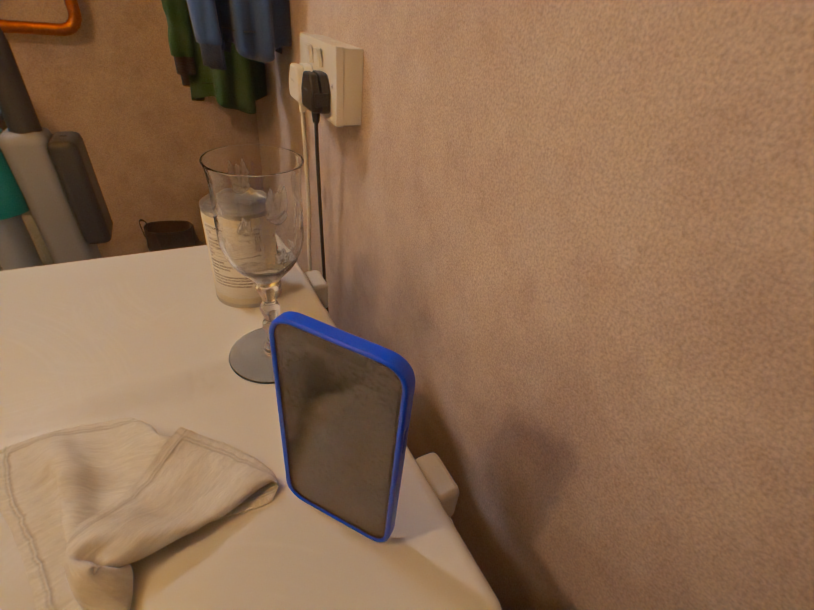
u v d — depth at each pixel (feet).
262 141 3.690
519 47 0.985
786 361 0.651
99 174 3.404
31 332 1.378
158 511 0.927
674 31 0.695
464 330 1.439
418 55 1.351
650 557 0.950
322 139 2.312
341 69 1.674
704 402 0.774
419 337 1.753
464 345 1.459
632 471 0.946
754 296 0.671
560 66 0.899
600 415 0.994
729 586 0.803
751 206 0.650
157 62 3.186
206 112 3.505
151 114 3.344
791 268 0.623
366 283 2.165
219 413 1.194
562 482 1.158
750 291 0.674
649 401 0.873
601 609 1.124
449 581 0.904
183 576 0.864
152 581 0.852
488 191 1.185
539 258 1.065
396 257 1.792
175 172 3.642
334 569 0.901
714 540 0.810
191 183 3.746
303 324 0.698
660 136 0.748
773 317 0.654
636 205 0.813
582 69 0.855
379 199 1.825
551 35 0.903
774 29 0.586
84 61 3.001
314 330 0.689
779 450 0.684
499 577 1.570
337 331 0.692
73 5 2.736
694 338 0.767
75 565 0.774
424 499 1.047
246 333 1.473
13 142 1.801
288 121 2.835
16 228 2.001
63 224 2.039
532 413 1.211
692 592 0.875
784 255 0.627
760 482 0.718
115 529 0.843
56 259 2.114
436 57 1.270
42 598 0.802
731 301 0.701
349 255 2.306
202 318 1.515
